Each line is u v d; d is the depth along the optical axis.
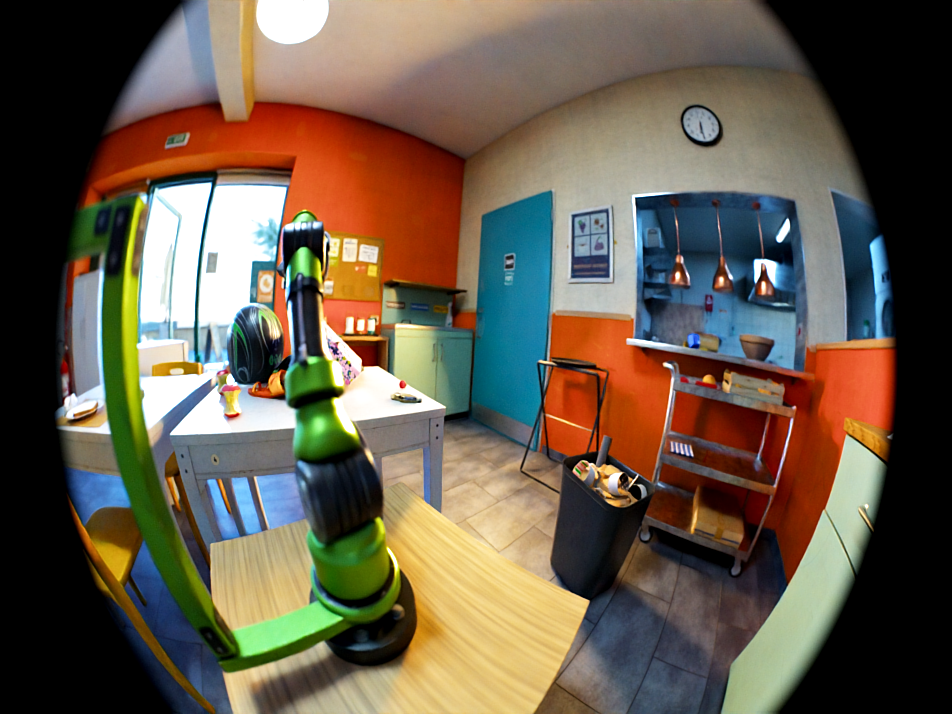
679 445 1.082
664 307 2.352
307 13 0.360
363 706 0.128
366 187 2.268
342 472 0.218
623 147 1.394
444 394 2.737
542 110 1.919
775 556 0.399
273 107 1.301
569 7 0.714
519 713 0.144
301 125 1.598
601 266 1.702
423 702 0.155
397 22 0.924
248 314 0.632
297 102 1.440
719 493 0.915
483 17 0.938
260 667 0.103
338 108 1.756
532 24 0.949
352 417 0.572
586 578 0.749
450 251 3.113
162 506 0.060
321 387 0.229
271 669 0.111
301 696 0.102
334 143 1.906
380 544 0.240
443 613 0.297
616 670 0.430
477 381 2.863
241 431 0.369
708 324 3.391
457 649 0.238
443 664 0.213
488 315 2.686
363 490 0.226
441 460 0.752
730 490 0.899
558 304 2.053
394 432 0.640
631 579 0.821
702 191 0.974
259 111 1.205
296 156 1.691
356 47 1.068
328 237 0.340
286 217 1.773
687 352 1.095
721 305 3.119
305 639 0.143
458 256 3.189
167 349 0.629
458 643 0.248
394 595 0.239
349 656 0.178
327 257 0.326
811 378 0.385
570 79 1.422
